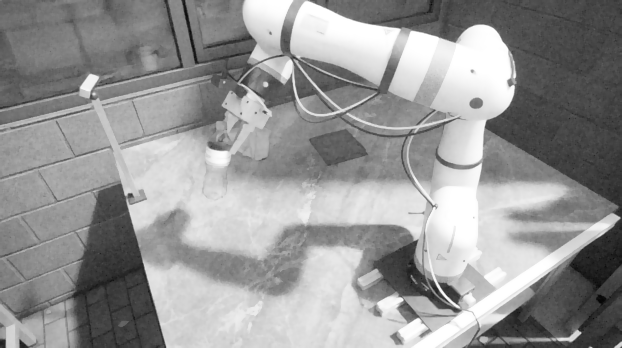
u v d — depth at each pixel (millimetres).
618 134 1703
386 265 1086
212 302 1036
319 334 964
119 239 1950
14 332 1630
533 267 1123
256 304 1031
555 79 1860
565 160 1957
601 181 1835
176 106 1695
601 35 1626
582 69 1738
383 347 936
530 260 1139
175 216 1292
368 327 977
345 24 681
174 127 1753
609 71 1647
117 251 1990
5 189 1507
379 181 1429
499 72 626
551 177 1442
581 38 1698
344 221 1270
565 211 1300
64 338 1827
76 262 1893
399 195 1368
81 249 1863
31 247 1716
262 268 1123
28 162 1495
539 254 1157
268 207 1324
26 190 1554
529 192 1376
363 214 1295
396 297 1017
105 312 1933
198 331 971
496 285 1072
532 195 1364
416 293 1014
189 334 965
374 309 1017
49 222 1690
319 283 1082
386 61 658
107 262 1997
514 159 1531
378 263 1091
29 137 1445
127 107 1580
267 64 823
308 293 1056
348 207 1321
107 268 2020
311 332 968
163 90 1623
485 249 1173
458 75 630
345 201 1345
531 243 1191
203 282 1086
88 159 1619
